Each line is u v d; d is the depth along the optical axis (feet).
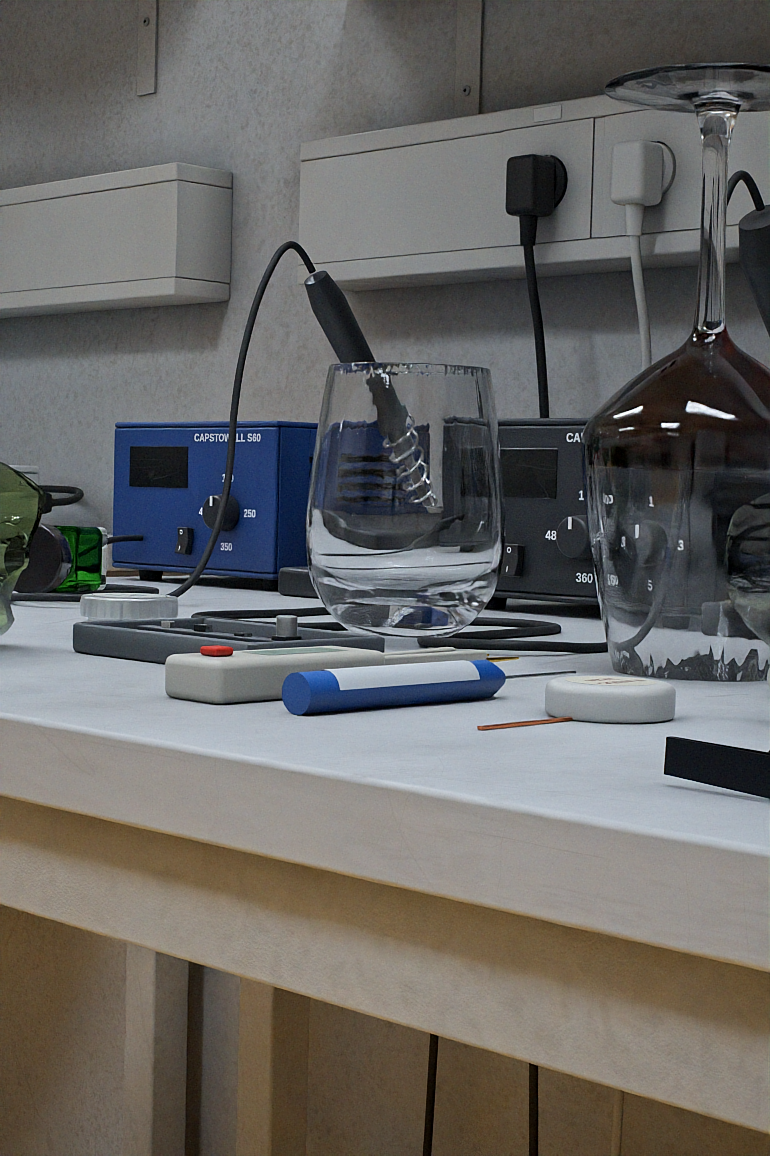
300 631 2.519
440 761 1.593
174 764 1.660
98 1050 5.886
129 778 1.705
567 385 4.544
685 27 4.289
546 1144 4.628
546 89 4.574
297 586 3.889
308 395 5.175
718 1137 4.275
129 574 5.268
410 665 1.993
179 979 5.429
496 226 4.428
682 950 1.286
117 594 2.776
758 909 1.242
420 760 1.596
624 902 1.318
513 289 4.658
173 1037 5.424
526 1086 4.670
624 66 4.410
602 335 4.468
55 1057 6.045
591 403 4.494
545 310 4.588
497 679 2.068
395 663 2.169
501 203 4.411
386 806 1.479
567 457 3.474
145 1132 5.400
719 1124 4.272
